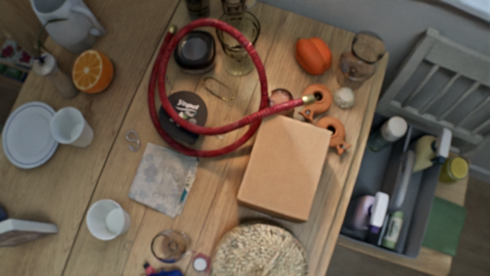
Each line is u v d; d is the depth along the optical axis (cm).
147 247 83.3
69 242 83.2
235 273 69.3
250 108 90.8
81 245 83.1
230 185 86.6
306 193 73.7
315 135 76.3
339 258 154.4
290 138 76.2
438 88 109.7
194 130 80.6
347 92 88.8
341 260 154.2
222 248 72.7
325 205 85.7
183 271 82.1
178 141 88.9
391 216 110.3
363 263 153.9
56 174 86.9
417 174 116.7
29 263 81.9
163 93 83.5
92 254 82.7
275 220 84.9
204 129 79.7
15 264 81.7
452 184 116.4
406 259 111.0
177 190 85.8
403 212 114.0
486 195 160.3
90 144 88.6
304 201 73.3
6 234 66.8
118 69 93.1
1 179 86.5
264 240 71.7
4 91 170.9
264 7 97.2
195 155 86.7
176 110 84.3
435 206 112.5
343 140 87.0
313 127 76.7
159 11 96.9
